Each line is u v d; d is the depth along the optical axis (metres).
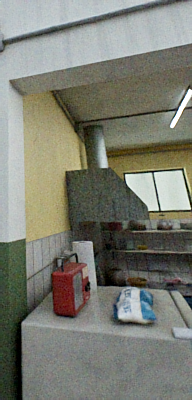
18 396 0.918
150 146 4.597
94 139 3.333
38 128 1.684
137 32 1.142
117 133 3.793
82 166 3.405
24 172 1.318
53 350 0.884
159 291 1.268
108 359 0.825
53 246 1.609
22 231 1.179
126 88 2.424
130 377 0.791
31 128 1.541
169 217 4.182
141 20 1.155
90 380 0.822
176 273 3.866
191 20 1.075
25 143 1.399
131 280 4.001
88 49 1.200
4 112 1.243
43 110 1.879
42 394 0.852
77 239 2.367
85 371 0.834
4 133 1.204
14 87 1.366
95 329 0.874
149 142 4.330
